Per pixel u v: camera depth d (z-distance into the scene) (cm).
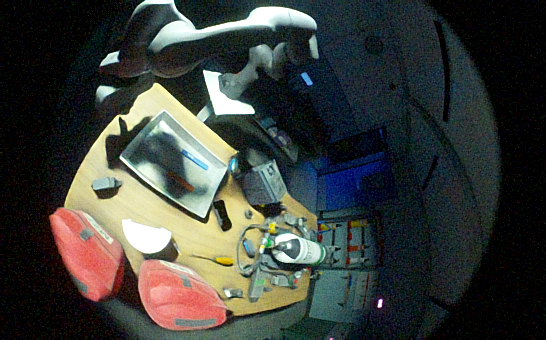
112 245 14.9
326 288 226.1
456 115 45.1
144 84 22.3
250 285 52.6
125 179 27.0
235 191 63.0
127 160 27.9
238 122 199.0
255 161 209.6
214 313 17.8
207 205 46.6
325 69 172.5
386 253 192.6
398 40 80.0
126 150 26.3
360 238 252.9
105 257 9.1
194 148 50.3
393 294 124.7
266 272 59.9
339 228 301.3
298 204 105.3
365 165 315.3
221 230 51.9
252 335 101.8
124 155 26.0
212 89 68.5
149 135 35.7
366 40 108.6
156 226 32.3
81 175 12.5
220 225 50.7
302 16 19.6
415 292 91.3
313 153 284.4
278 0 90.5
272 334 123.9
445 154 76.5
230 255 51.1
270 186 56.9
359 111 215.6
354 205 285.7
